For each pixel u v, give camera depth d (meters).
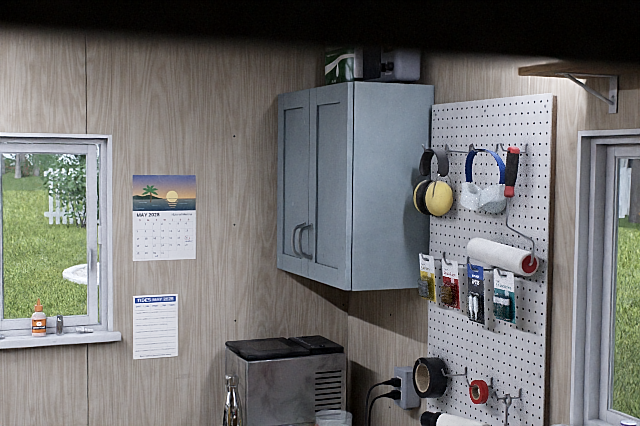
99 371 2.936
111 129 2.903
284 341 3.033
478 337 2.434
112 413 2.961
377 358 3.054
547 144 2.146
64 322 2.919
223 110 3.043
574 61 0.176
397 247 2.658
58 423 2.896
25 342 2.803
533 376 2.210
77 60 2.849
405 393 2.754
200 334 3.060
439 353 2.626
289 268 3.018
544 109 2.155
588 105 2.045
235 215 3.082
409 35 0.162
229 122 3.053
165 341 3.013
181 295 3.026
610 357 2.081
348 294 3.264
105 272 2.952
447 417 2.308
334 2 0.156
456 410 2.544
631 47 0.181
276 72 3.107
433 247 2.649
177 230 3.006
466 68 2.514
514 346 2.282
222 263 3.075
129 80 2.916
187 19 0.146
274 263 3.148
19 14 0.136
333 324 3.250
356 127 2.583
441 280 2.609
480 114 2.409
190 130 3.003
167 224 2.992
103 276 2.950
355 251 2.606
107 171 2.922
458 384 2.532
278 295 3.161
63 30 0.139
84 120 2.869
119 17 0.142
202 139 3.021
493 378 2.371
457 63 2.557
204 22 0.147
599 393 2.112
